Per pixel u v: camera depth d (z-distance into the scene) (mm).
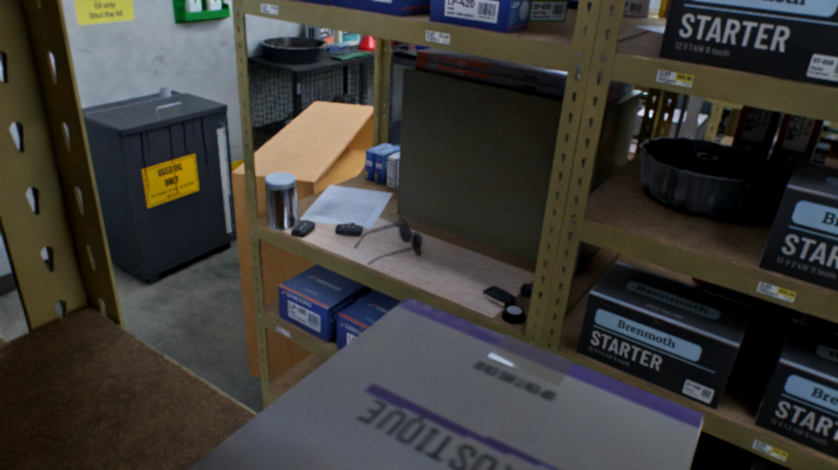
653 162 1211
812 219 962
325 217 1822
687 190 1174
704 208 1174
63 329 372
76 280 386
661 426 153
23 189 342
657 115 1593
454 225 1766
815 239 970
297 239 1692
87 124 2845
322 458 138
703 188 1150
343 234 1725
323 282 1867
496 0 1140
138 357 353
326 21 1358
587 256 1641
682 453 145
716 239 1125
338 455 139
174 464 286
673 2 971
